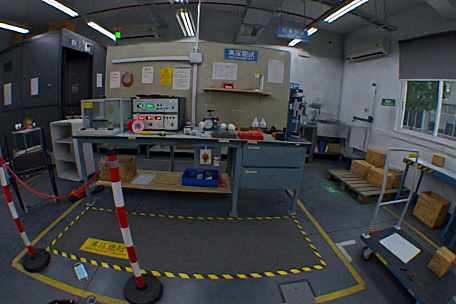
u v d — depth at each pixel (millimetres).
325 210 1988
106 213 1664
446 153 1543
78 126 2134
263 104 2283
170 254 1285
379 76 2834
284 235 1574
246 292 1005
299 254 1329
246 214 1916
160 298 907
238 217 1857
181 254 1299
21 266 756
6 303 437
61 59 2253
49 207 1538
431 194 1617
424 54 1717
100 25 2607
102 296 818
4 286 531
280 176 1789
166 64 2073
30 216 1301
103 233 1375
